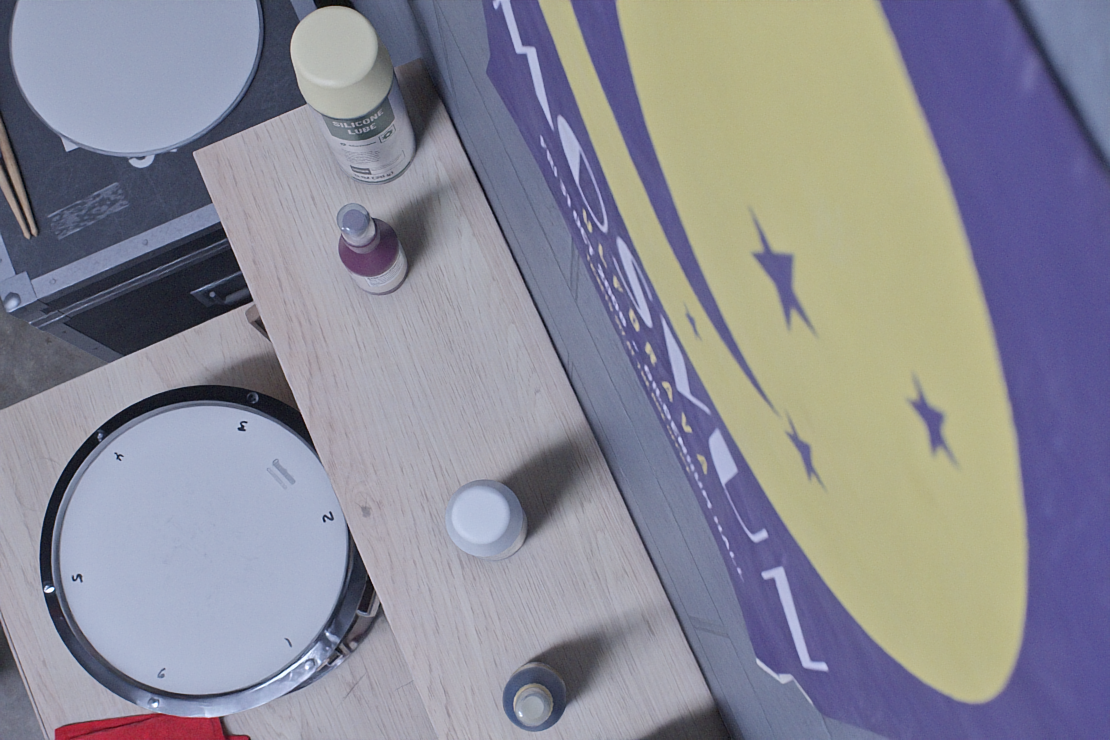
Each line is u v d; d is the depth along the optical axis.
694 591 0.829
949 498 0.254
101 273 1.939
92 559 1.451
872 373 0.269
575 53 0.432
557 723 1.017
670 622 1.030
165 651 1.435
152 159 1.962
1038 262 0.176
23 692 2.519
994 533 0.237
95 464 1.467
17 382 2.614
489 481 0.906
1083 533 0.199
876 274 0.241
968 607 0.270
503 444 1.051
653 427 0.672
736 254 0.333
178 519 1.458
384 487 1.046
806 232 0.270
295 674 1.435
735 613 0.673
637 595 1.033
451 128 1.093
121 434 1.475
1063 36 0.148
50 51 1.970
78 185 1.956
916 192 0.205
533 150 0.647
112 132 1.952
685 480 0.639
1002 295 0.191
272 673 1.432
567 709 1.019
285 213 1.081
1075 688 0.228
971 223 0.191
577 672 1.023
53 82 1.963
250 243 1.077
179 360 1.700
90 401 1.691
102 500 1.461
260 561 1.451
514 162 0.774
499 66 0.631
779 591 0.494
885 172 0.215
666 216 0.401
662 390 0.571
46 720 1.628
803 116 0.242
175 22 1.978
